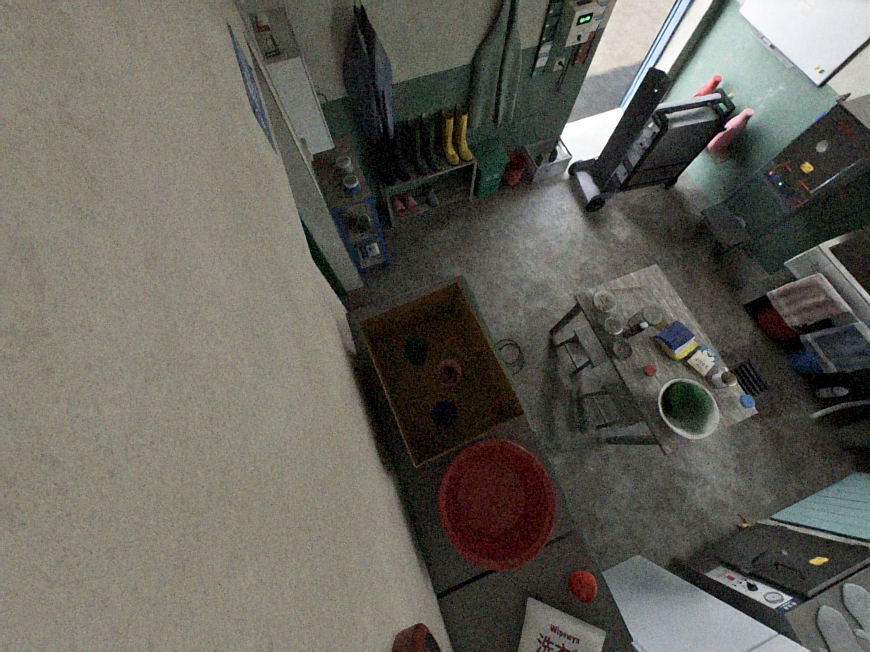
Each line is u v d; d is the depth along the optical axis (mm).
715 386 2083
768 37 2589
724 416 2027
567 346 2753
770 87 2690
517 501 937
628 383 2090
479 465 967
